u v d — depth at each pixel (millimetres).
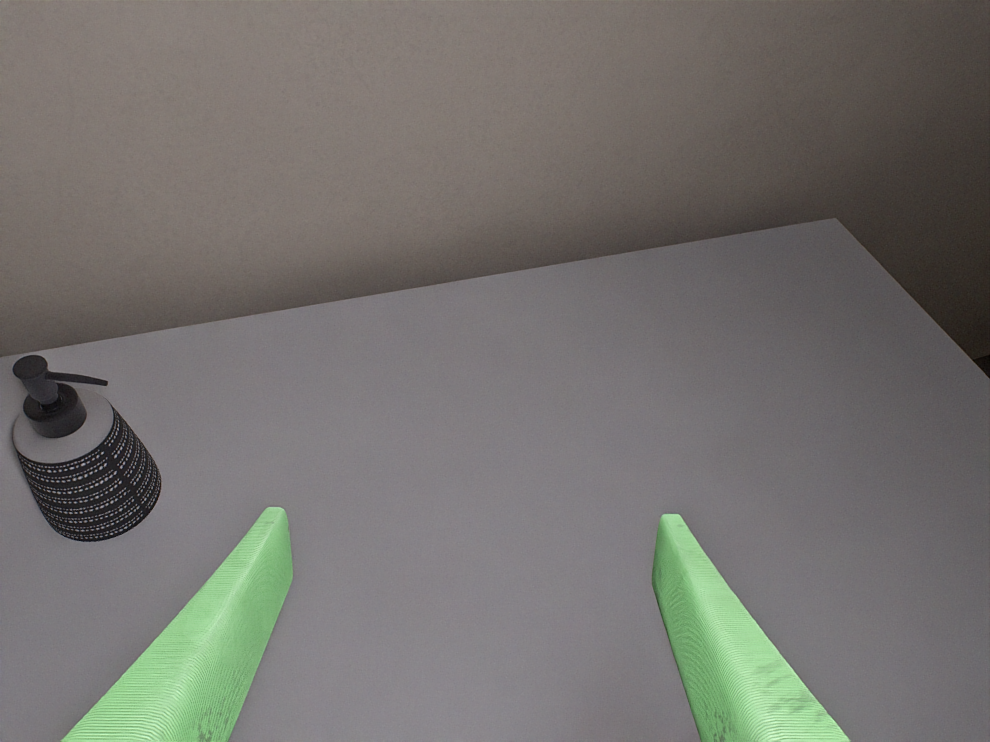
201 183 654
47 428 486
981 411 837
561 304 831
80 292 696
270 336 730
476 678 555
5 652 512
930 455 780
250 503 613
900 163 1085
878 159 1053
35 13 499
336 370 717
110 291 709
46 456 492
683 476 707
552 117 752
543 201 848
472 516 641
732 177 952
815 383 820
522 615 592
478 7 623
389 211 767
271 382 695
